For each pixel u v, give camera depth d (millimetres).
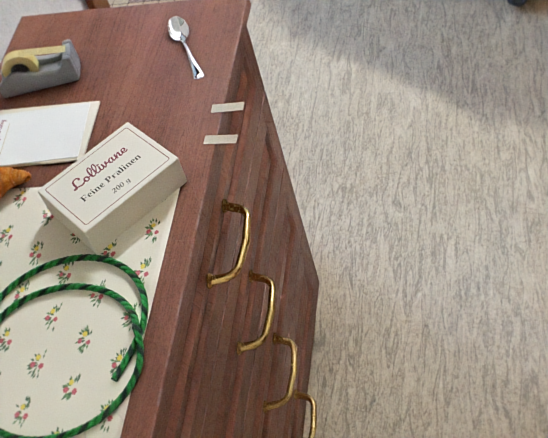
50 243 1159
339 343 1946
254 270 1458
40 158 1257
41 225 1182
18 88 1351
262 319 1475
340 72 2479
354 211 2165
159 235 1130
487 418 1771
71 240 1155
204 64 1320
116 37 1403
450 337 1900
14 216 1203
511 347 1857
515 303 1920
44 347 1057
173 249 1112
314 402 1671
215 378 1220
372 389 1861
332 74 2481
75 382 1018
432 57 2444
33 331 1075
